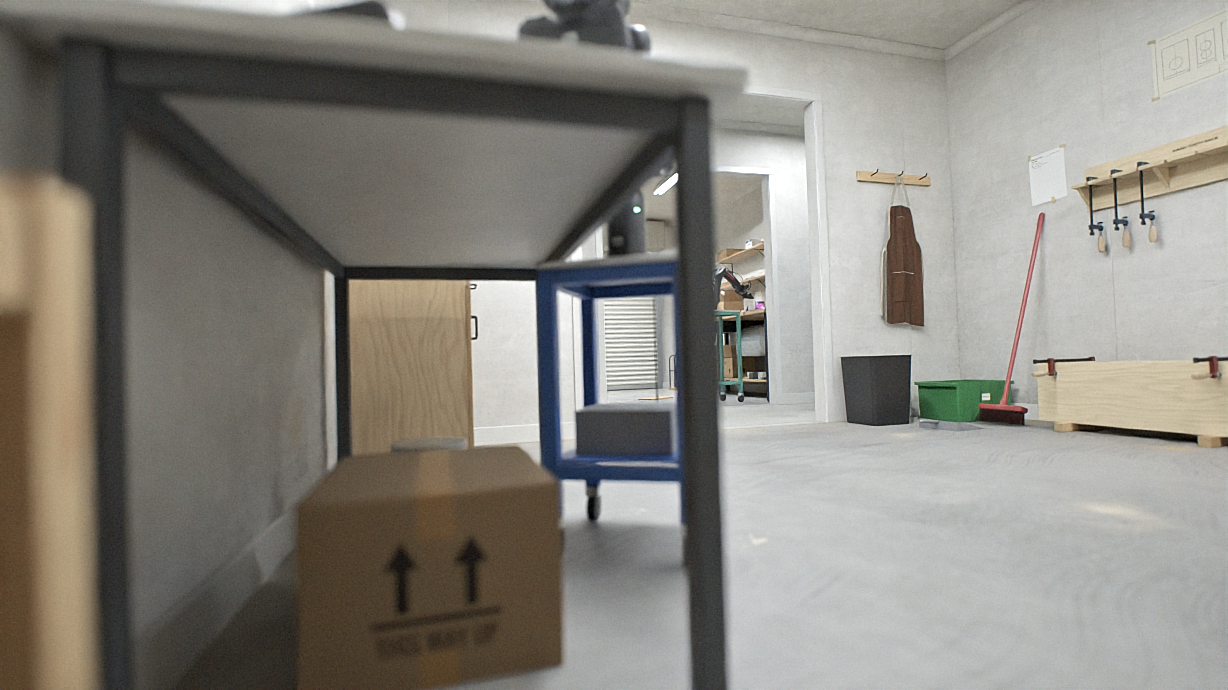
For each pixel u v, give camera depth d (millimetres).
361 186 1010
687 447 704
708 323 695
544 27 986
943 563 1137
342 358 1767
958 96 3888
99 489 524
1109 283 3005
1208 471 1858
